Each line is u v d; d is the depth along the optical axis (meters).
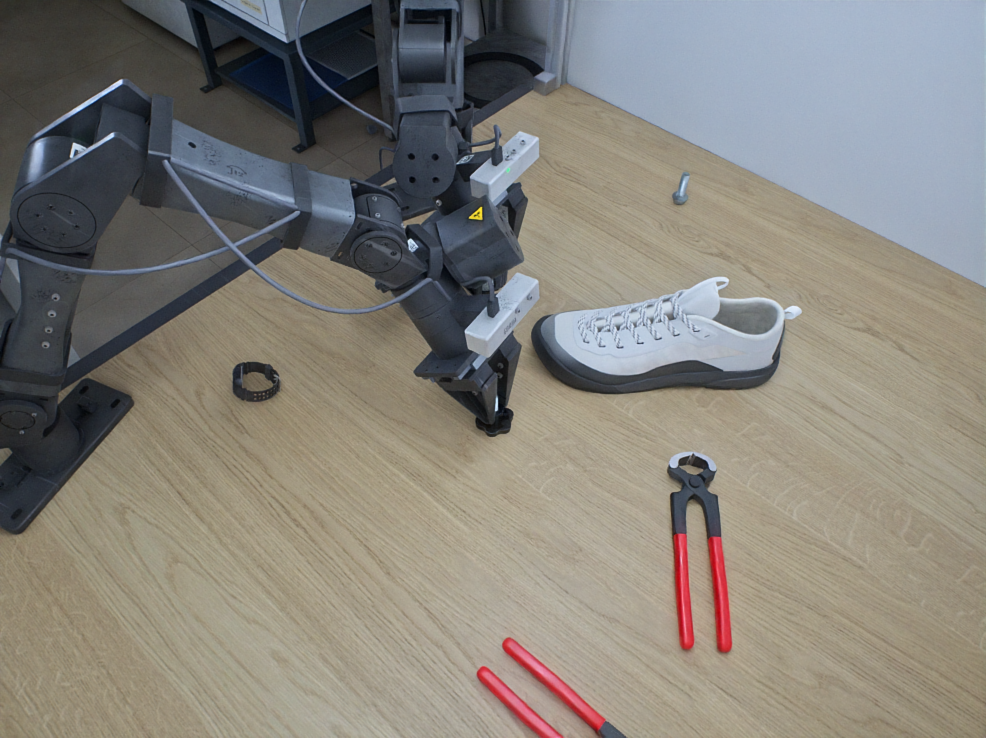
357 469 0.832
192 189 0.581
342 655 0.707
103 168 0.542
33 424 0.738
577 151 1.194
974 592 0.750
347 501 0.807
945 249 1.025
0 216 2.409
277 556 0.768
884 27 0.914
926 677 0.698
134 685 0.687
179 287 2.219
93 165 0.539
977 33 0.849
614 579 0.756
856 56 0.957
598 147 1.201
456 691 0.688
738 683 0.695
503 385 0.824
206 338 0.946
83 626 0.720
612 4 1.159
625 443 0.857
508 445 0.853
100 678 0.690
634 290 1.006
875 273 1.032
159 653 0.705
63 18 3.209
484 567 0.763
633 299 0.996
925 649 0.715
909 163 0.991
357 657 0.706
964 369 0.929
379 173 1.159
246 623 0.725
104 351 0.935
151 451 0.843
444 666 0.702
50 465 0.804
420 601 0.740
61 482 0.809
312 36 2.422
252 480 0.822
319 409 0.881
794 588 0.752
